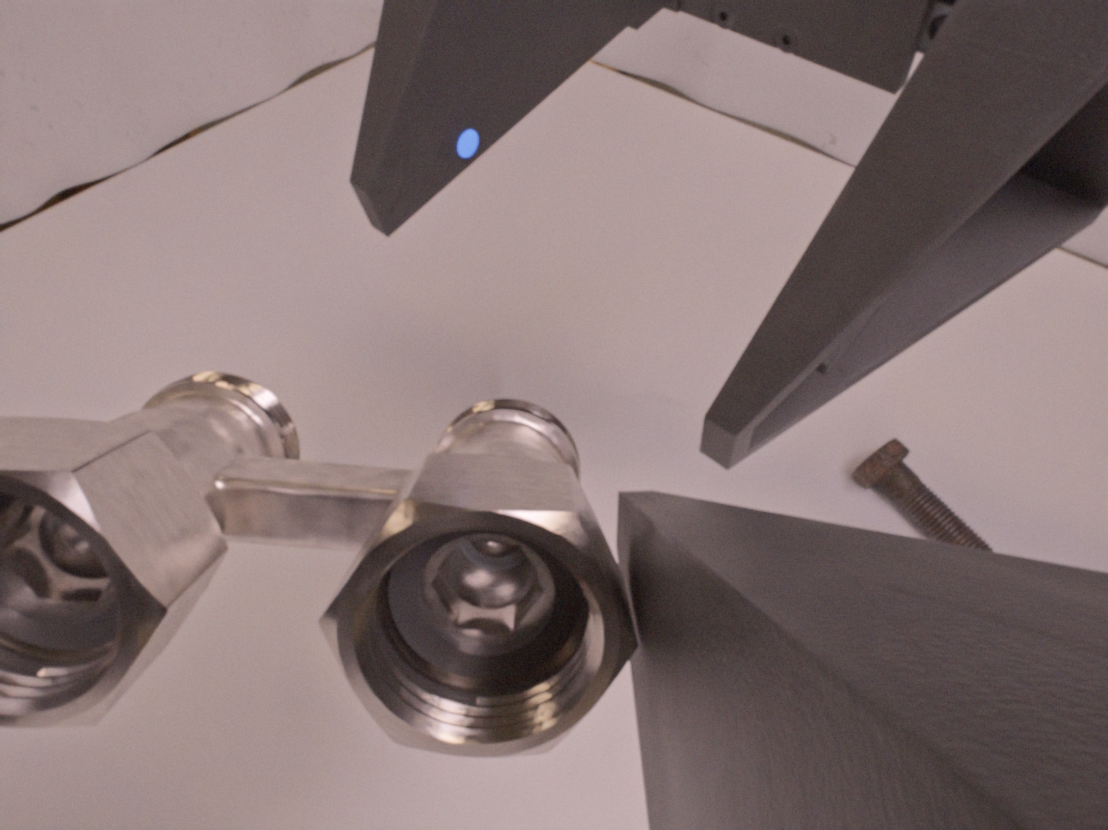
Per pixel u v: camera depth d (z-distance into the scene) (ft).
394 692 0.248
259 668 1.240
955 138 0.243
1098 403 1.809
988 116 0.238
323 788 1.135
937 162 0.247
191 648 1.251
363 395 1.628
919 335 0.332
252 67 2.256
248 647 1.260
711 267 2.014
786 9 0.456
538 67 0.434
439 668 0.279
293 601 1.318
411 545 0.229
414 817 1.120
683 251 2.047
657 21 2.504
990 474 1.639
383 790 1.140
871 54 0.439
